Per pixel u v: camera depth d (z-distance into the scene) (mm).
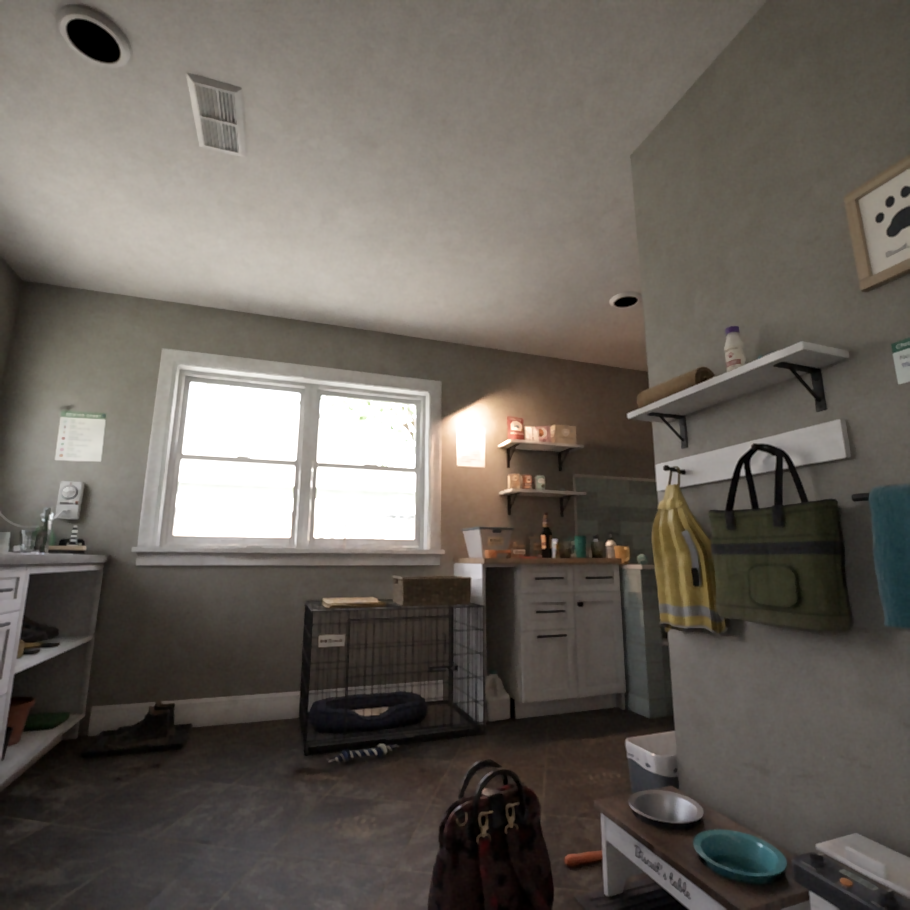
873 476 1080
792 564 1114
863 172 1137
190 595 2840
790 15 1337
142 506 2830
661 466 1669
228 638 2863
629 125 1833
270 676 2898
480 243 2531
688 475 1555
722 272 1505
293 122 1821
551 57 1582
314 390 3379
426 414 3581
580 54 1572
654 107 1758
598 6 1431
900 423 1038
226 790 1973
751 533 1225
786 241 1311
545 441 3629
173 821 1733
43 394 2783
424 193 2183
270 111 1775
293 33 1507
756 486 1349
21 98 1711
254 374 3206
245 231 2434
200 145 1915
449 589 2780
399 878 1430
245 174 2070
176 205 2250
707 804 1423
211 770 2160
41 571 1983
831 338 1185
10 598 1775
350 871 1462
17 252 2587
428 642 3233
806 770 1168
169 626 2778
